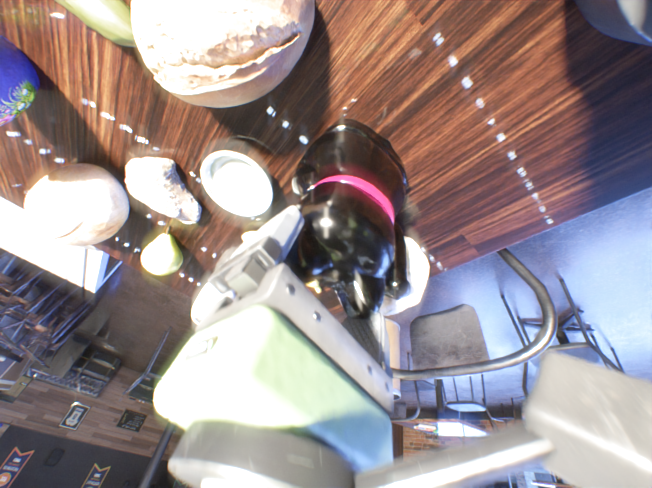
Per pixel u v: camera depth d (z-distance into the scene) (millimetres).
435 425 2252
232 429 67
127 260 557
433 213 311
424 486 59
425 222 324
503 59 186
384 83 216
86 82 258
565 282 1600
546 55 179
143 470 8500
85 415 8129
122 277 2850
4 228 681
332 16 187
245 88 178
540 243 1403
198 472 64
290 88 233
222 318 100
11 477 6541
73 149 335
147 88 254
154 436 9131
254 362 69
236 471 58
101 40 224
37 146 342
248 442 63
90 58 238
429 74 204
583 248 1368
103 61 239
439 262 375
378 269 174
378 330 166
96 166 334
